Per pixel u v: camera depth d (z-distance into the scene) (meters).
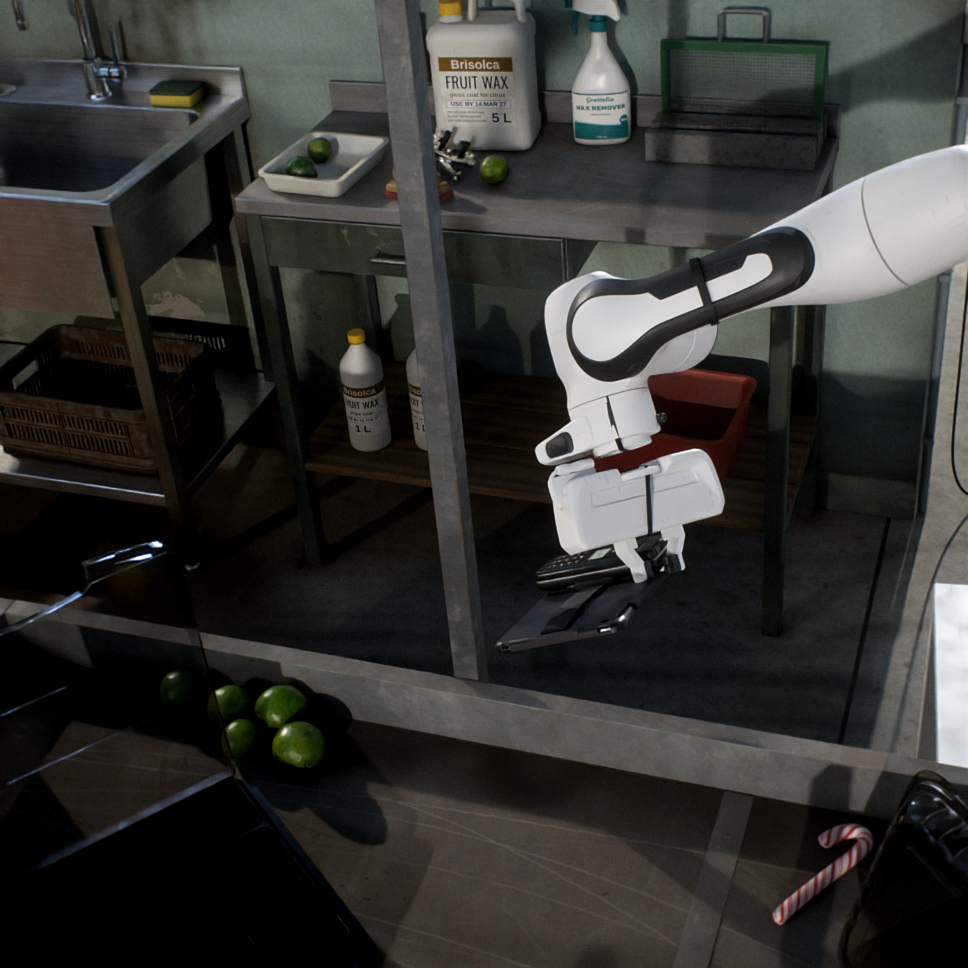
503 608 3.030
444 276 1.436
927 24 2.603
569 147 2.806
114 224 2.728
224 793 1.611
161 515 3.395
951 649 1.822
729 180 2.627
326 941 1.489
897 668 2.797
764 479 2.884
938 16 2.589
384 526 3.295
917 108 2.688
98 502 3.458
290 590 3.132
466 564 1.604
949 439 3.409
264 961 1.403
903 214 1.336
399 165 1.360
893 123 2.717
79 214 2.736
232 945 1.463
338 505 3.375
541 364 3.257
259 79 3.096
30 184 3.300
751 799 1.607
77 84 3.231
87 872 1.549
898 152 2.743
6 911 1.513
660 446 2.820
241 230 3.247
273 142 3.169
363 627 3.014
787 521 2.818
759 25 2.698
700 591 3.027
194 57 3.118
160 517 3.389
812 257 1.369
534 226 2.557
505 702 1.660
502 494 2.924
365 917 1.517
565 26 2.818
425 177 1.361
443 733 1.721
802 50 2.630
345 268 2.737
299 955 1.478
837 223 1.370
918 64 2.645
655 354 1.462
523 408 3.162
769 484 2.705
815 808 1.591
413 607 3.054
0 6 3.204
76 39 3.188
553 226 2.545
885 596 2.971
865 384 3.026
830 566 3.062
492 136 2.793
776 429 2.636
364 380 2.969
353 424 3.036
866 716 2.700
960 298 3.947
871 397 3.038
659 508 1.582
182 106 3.087
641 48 2.794
